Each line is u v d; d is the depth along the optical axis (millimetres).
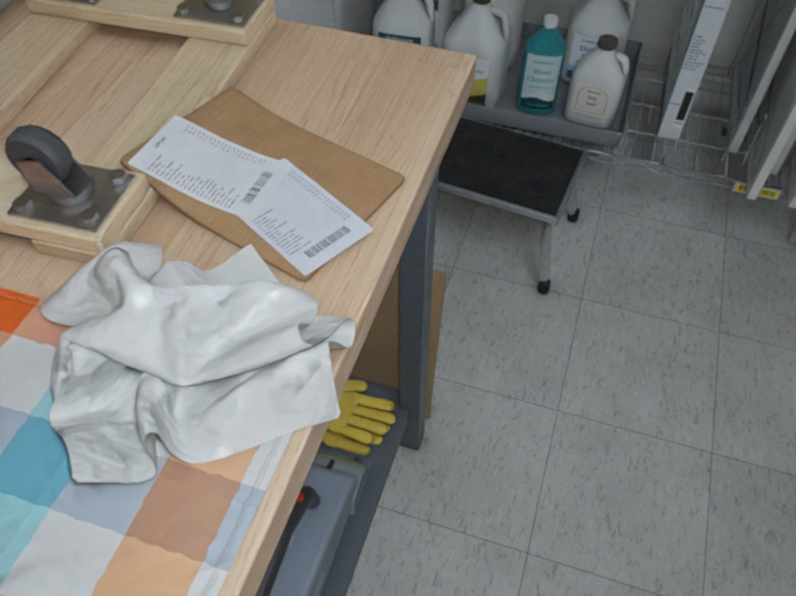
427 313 1095
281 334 480
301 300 525
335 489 1127
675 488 1377
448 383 1522
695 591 1261
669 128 1743
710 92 2025
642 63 2028
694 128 2033
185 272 555
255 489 475
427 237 940
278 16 1271
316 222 619
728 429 1454
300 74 758
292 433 501
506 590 1263
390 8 1728
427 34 1752
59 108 724
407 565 1290
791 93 1494
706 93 2031
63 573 442
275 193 641
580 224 1805
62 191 573
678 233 1785
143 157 638
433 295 1229
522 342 1586
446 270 1714
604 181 1901
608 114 1742
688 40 1601
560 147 1638
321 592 1118
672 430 1453
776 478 1389
